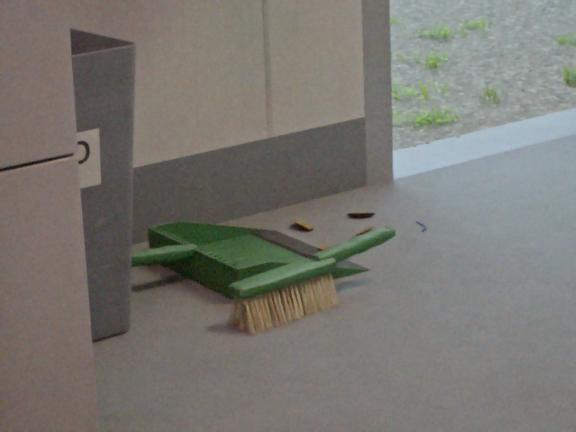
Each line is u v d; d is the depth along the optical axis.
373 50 2.700
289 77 2.606
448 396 1.898
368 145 2.735
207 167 2.544
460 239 2.457
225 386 1.951
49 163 1.497
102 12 2.375
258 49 2.558
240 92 2.554
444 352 2.029
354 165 2.724
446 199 2.659
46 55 1.472
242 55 2.542
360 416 1.853
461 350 2.033
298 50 2.606
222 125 2.546
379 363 2.003
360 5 2.664
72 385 1.561
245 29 2.535
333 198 2.688
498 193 2.681
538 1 4.438
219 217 2.578
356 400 1.897
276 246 2.443
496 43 3.893
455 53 3.794
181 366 2.016
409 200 2.661
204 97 2.515
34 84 1.471
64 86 1.490
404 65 3.684
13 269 1.496
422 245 2.436
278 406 1.889
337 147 2.694
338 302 2.203
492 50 3.815
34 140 1.483
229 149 2.563
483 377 1.947
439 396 1.899
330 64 2.651
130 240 2.099
